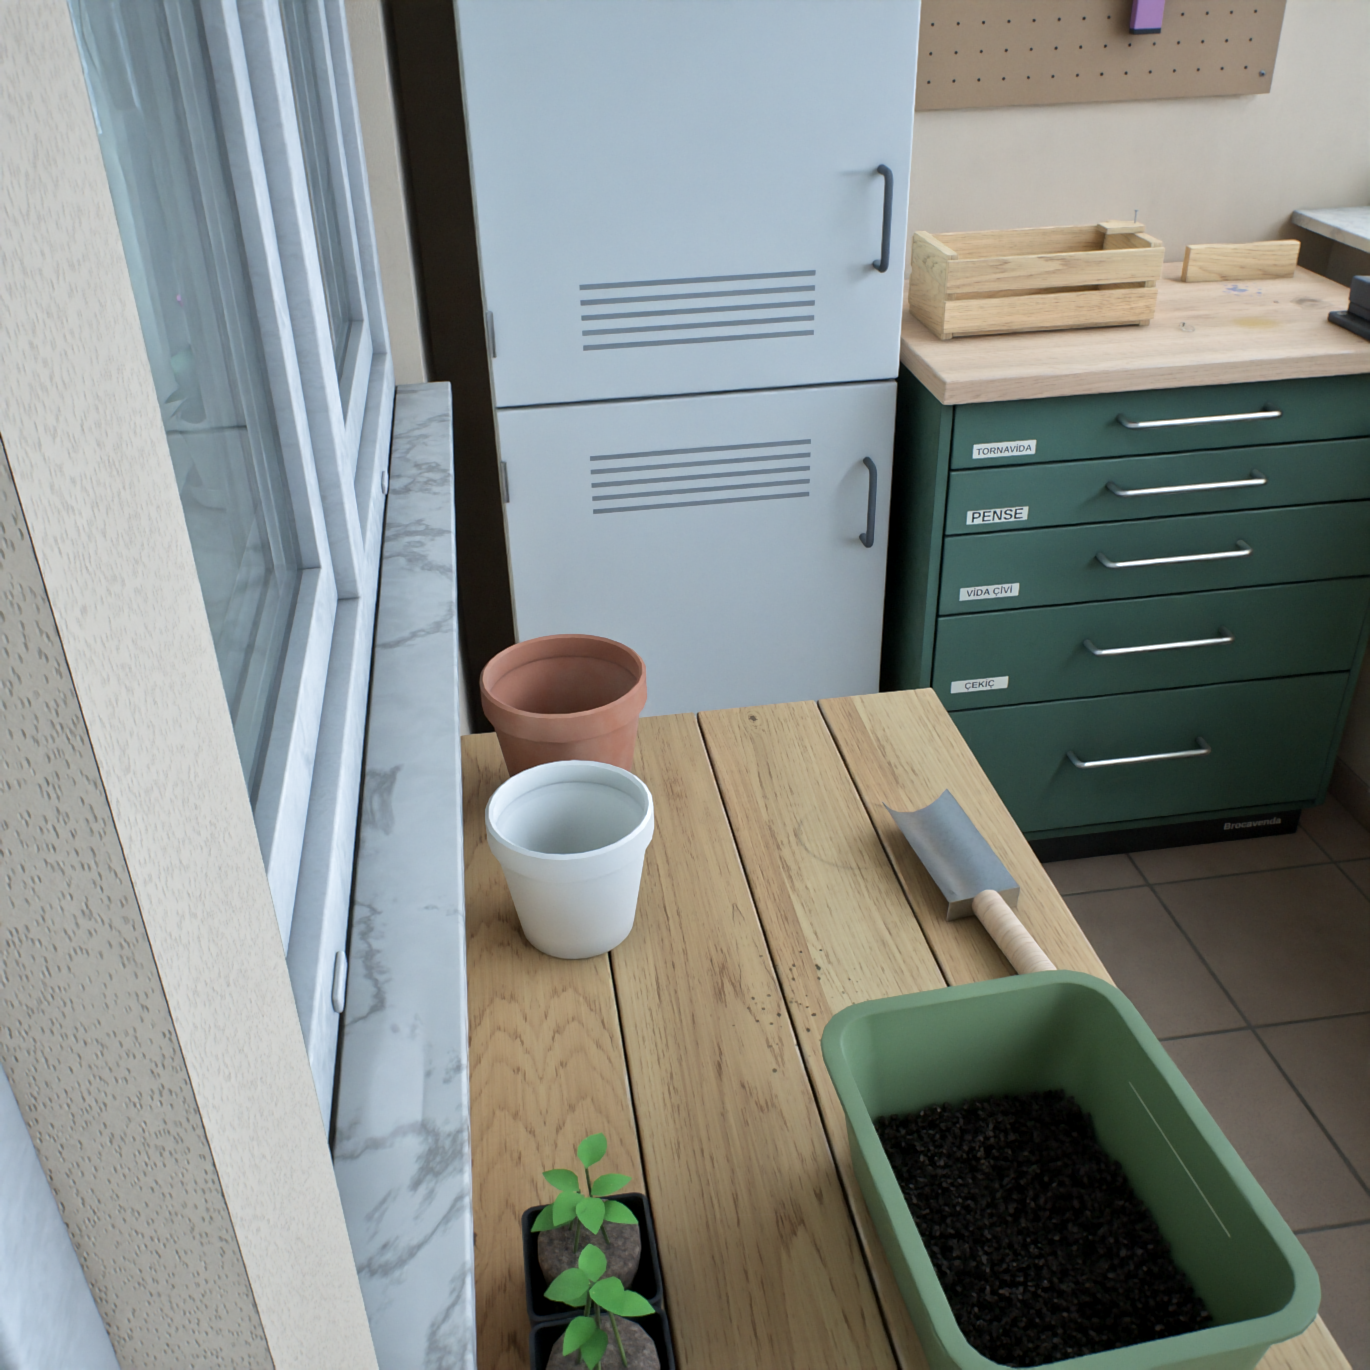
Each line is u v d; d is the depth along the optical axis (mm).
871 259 1795
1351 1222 1702
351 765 926
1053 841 2308
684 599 2009
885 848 1124
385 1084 725
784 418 1889
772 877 1091
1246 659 2124
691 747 1257
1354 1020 1997
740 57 1645
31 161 257
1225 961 2111
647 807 988
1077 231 2040
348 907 885
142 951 284
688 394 1866
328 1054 714
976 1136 845
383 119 1591
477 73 1610
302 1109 435
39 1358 295
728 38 1632
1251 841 2370
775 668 2095
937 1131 847
